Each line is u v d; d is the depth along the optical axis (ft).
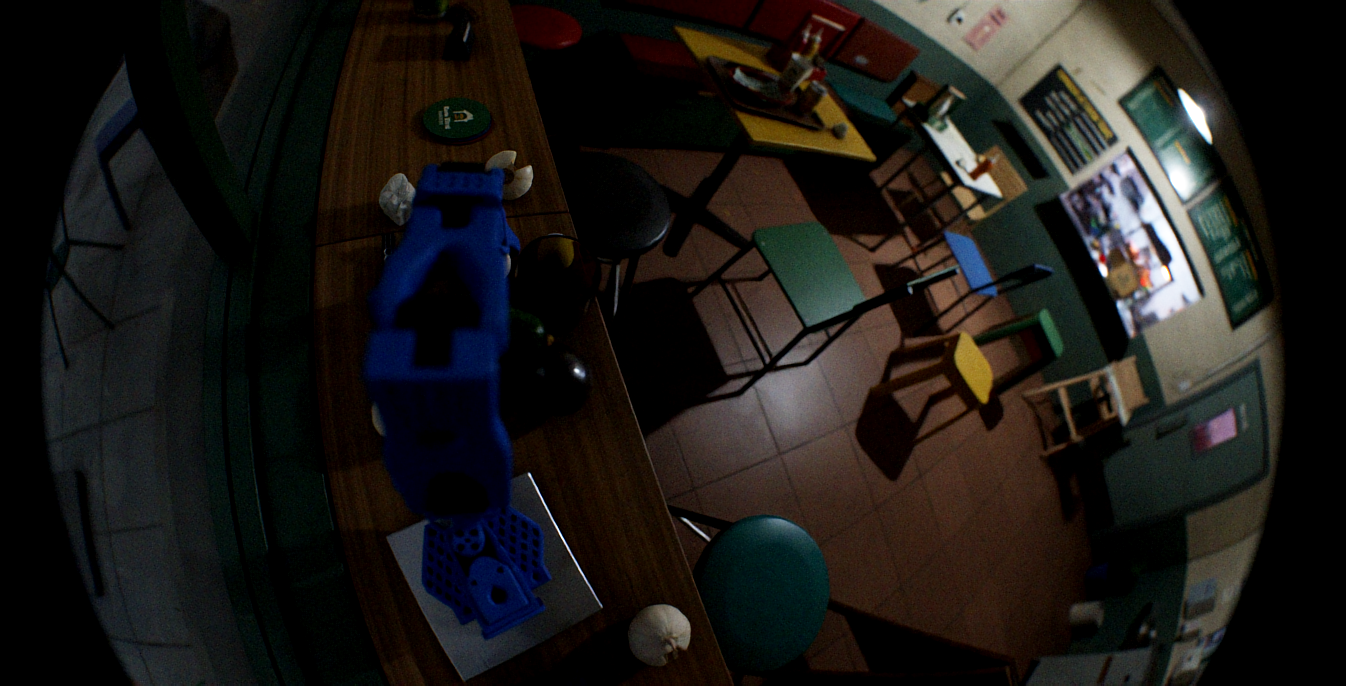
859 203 8.478
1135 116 5.296
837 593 4.852
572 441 1.334
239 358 0.960
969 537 6.149
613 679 1.086
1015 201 9.390
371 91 1.529
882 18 6.202
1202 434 8.274
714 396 5.275
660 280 5.638
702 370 5.352
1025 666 5.653
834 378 6.166
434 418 0.506
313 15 1.530
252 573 0.775
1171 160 4.763
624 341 5.102
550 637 1.042
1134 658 3.387
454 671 0.938
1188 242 4.988
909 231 8.976
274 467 0.941
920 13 6.099
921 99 8.482
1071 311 8.584
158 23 0.245
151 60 0.314
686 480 4.731
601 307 5.160
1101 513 8.002
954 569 5.756
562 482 1.273
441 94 1.664
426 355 0.484
